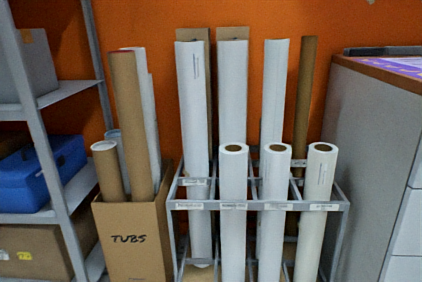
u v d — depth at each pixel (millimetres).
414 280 691
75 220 1077
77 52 1097
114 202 939
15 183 837
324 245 1130
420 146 560
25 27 1069
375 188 731
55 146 1045
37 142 759
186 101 877
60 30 1066
